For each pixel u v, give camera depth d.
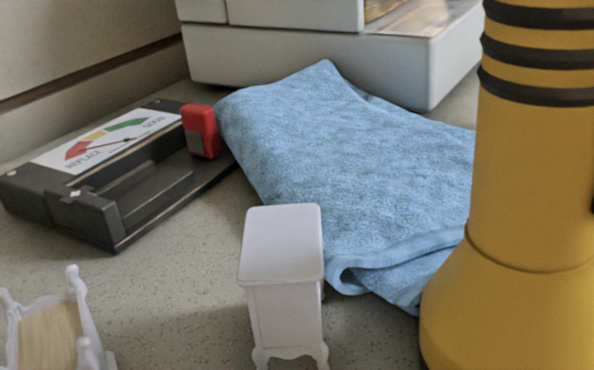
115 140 0.417
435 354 0.212
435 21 0.466
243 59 0.535
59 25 0.515
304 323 0.225
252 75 0.539
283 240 0.230
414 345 0.249
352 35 0.462
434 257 0.282
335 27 0.463
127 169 0.403
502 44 0.156
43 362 0.204
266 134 0.384
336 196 0.317
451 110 0.482
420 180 0.316
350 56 0.469
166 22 0.628
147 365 0.254
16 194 0.367
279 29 0.501
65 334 0.217
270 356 0.232
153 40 0.617
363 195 0.310
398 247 0.280
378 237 0.287
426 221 0.293
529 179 0.167
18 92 0.493
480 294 0.195
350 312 0.272
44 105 0.518
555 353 0.185
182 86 0.614
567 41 0.143
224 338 0.264
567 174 0.162
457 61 0.488
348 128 0.390
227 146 0.441
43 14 0.499
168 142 0.433
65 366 0.201
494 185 0.177
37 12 0.494
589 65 0.145
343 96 0.434
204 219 0.361
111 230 0.324
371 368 0.240
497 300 0.191
